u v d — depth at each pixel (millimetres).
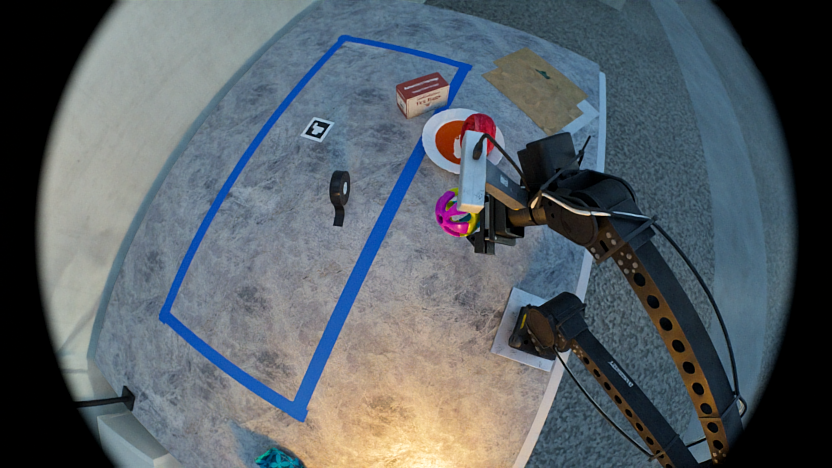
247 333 556
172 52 561
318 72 810
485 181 276
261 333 558
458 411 517
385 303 588
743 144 1831
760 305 1245
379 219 647
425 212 655
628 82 1894
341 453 480
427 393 529
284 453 471
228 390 510
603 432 1074
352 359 549
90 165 442
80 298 476
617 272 1354
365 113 748
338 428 499
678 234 1436
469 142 283
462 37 880
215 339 546
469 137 284
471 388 533
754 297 1272
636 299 1304
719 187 1589
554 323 393
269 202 659
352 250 624
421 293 596
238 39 781
